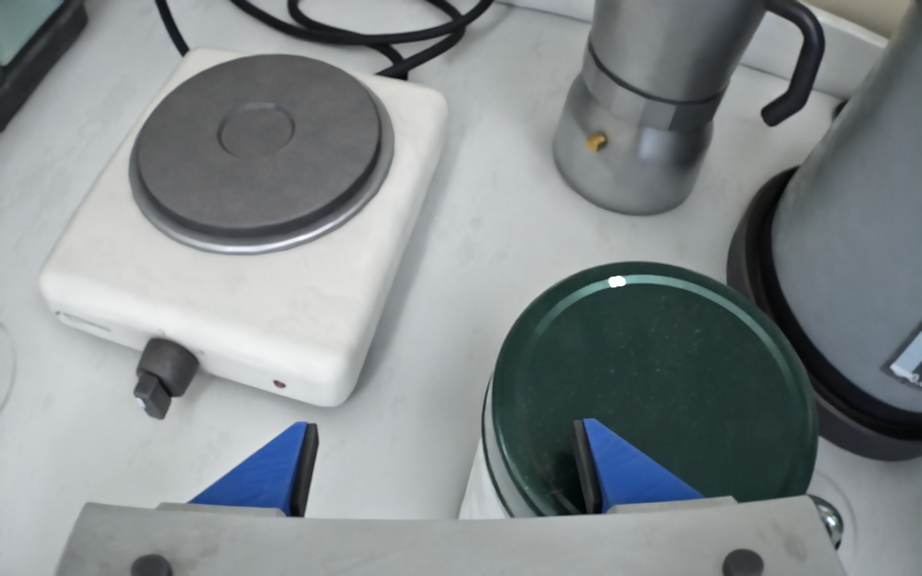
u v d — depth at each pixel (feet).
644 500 0.422
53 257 0.946
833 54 1.416
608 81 1.083
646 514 0.337
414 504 0.958
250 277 0.945
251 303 0.923
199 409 1.011
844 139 0.903
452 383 1.061
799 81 0.934
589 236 1.226
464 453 1.003
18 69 1.274
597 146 1.139
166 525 0.328
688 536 0.322
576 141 1.208
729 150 1.371
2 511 0.884
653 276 0.624
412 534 0.329
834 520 0.761
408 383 1.057
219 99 1.077
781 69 1.501
